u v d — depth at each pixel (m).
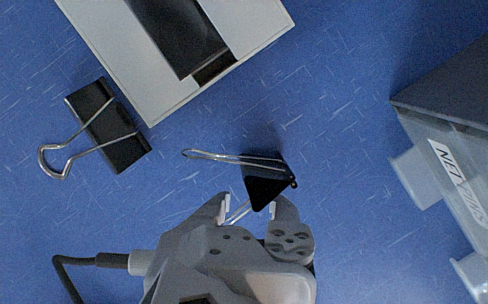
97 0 0.200
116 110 0.255
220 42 0.222
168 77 0.210
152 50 0.206
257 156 0.267
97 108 0.246
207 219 0.215
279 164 0.256
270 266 0.159
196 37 0.218
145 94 0.211
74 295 0.176
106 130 0.247
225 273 0.159
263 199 0.235
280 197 0.244
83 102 0.241
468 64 0.235
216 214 0.221
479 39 0.258
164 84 0.210
